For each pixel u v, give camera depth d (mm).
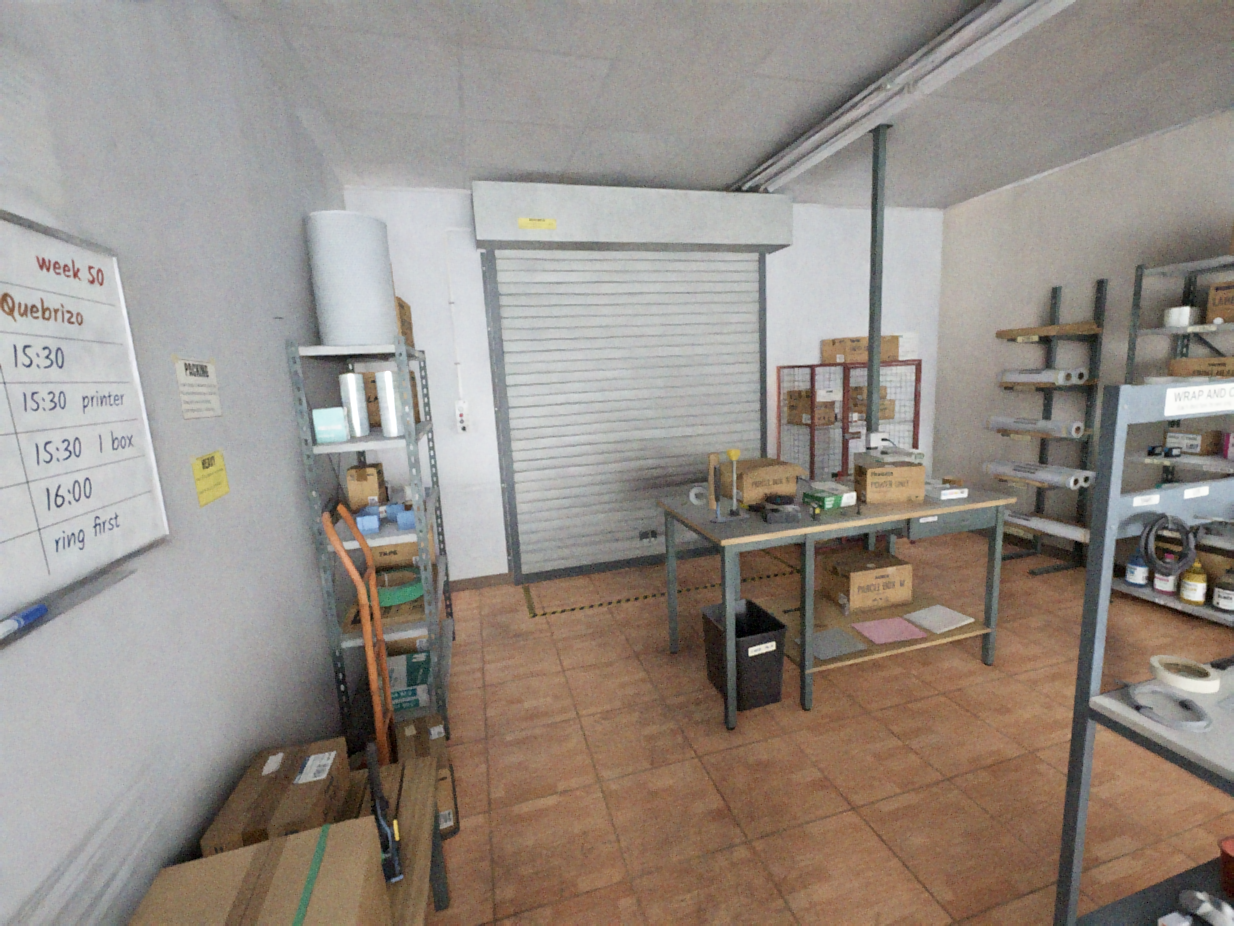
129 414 1028
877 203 2889
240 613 1423
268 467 1707
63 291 888
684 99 2462
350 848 920
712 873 1599
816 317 4333
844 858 1626
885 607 2825
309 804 1157
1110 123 2962
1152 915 1193
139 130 1167
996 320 4161
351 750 1968
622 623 3222
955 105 2653
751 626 2631
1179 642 2711
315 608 2033
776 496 2493
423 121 2544
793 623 2701
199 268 1378
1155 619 2951
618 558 4098
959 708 2290
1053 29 2069
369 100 2332
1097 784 1854
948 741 2097
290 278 2109
